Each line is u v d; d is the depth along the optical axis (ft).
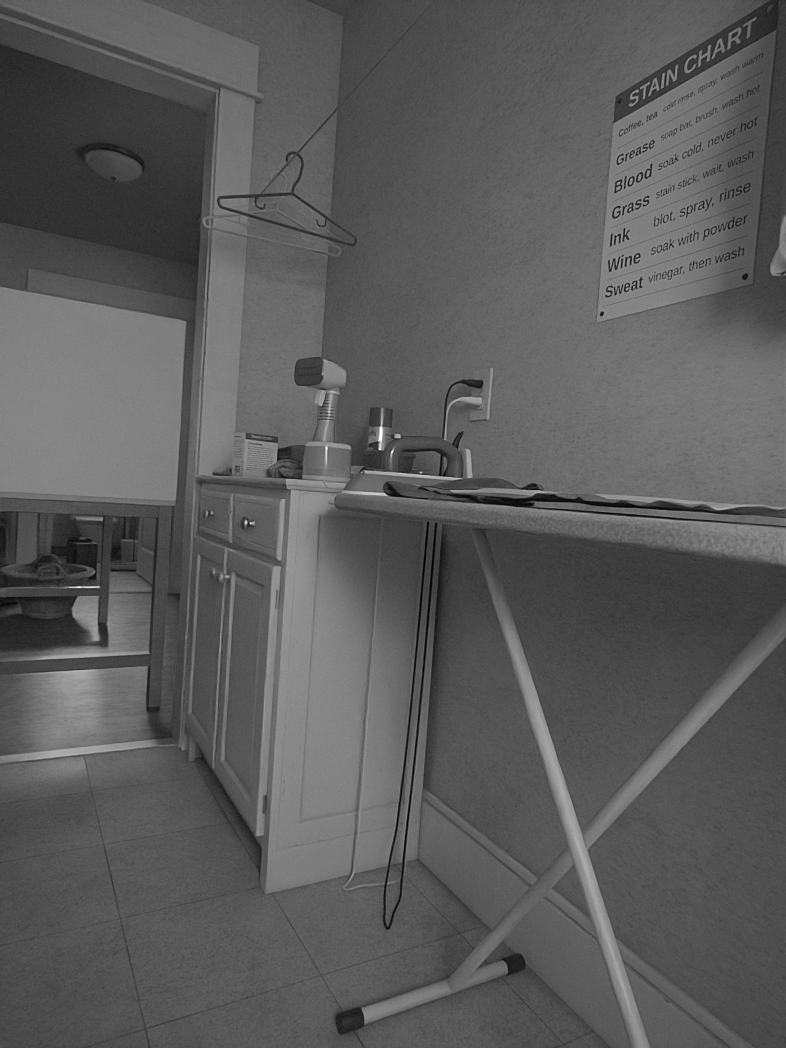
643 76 3.817
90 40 6.363
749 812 3.108
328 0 7.364
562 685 4.190
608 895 3.809
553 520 2.345
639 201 3.799
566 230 4.316
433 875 5.229
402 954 4.307
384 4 6.713
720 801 3.236
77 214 14.029
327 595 4.906
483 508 2.711
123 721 8.015
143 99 9.562
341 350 7.297
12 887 4.707
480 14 5.248
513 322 4.747
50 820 5.640
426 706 5.376
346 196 7.339
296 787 4.888
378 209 6.653
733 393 3.259
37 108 10.002
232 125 7.048
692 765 3.376
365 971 4.131
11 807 5.809
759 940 3.045
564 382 4.278
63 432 7.636
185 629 7.301
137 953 4.146
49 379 7.527
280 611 4.788
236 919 4.535
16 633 11.870
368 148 6.905
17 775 6.419
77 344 7.637
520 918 3.473
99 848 5.273
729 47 3.343
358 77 7.186
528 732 4.446
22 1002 3.703
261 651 4.927
